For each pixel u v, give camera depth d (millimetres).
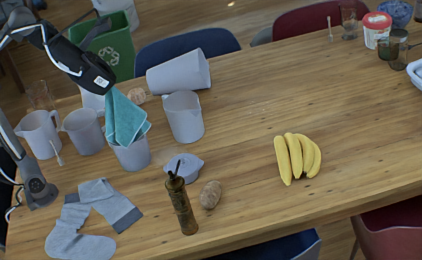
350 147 1562
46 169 1752
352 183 1449
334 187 1451
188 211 1362
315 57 1973
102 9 3939
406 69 1811
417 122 1589
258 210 1440
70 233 1487
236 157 1624
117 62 3187
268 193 1482
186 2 4337
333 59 1941
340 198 1416
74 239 1450
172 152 1699
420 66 1718
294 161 1460
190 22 4036
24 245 1492
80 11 4641
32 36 1348
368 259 1569
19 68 4018
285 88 1854
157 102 1934
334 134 1621
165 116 1858
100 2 3895
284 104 1784
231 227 1411
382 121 1624
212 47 2265
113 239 1453
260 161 1590
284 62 1984
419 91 1703
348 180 1461
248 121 1749
